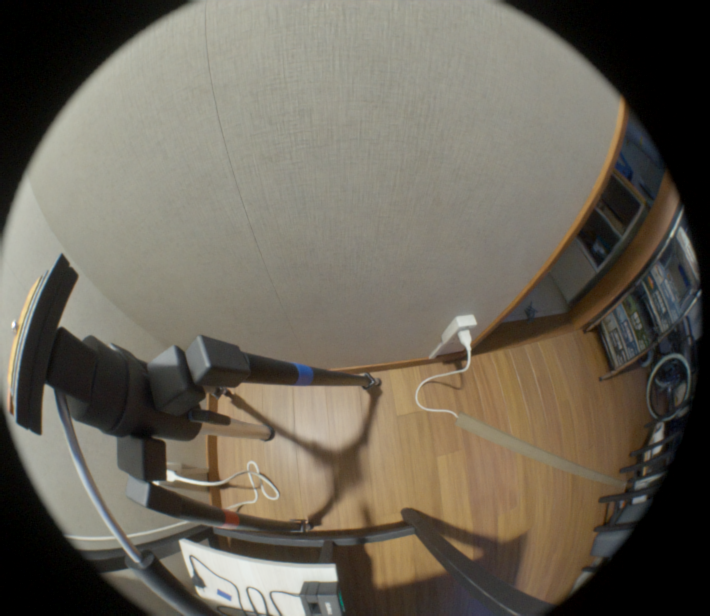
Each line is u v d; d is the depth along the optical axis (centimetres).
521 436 54.3
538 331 74.8
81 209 9.7
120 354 8.0
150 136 8.8
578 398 57.4
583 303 68.2
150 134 8.6
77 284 15.8
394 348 54.9
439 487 49.3
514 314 79.4
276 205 19.2
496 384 64.8
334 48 6.9
